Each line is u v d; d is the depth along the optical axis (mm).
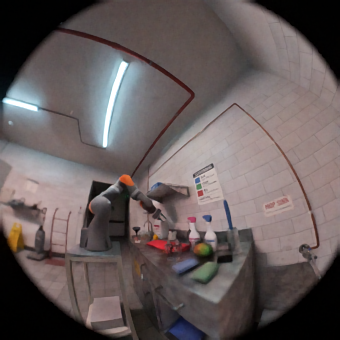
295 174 273
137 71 630
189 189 1000
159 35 340
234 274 169
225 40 345
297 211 228
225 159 736
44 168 1025
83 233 388
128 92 818
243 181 569
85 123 987
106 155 1754
